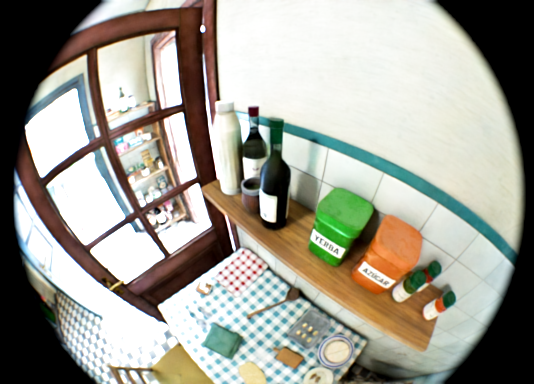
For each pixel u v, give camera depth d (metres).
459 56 0.097
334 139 0.402
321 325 0.759
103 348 0.743
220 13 0.396
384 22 0.170
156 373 0.591
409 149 0.283
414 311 0.277
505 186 0.109
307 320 0.789
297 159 0.517
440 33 0.098
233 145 0.518
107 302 1.222
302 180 0.543
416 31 0.136
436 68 0.155
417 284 0.253
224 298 0.890
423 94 0.206
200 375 0.671
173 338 1.144
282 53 0.371
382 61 0.230
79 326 0.773
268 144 0.574
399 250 0.271
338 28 0.243
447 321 0.275
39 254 0.712
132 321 1.160
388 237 0.298
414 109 0.236
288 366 0.590
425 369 0.366
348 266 0.410
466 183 0.200
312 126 0.435
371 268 0.317
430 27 0.106
